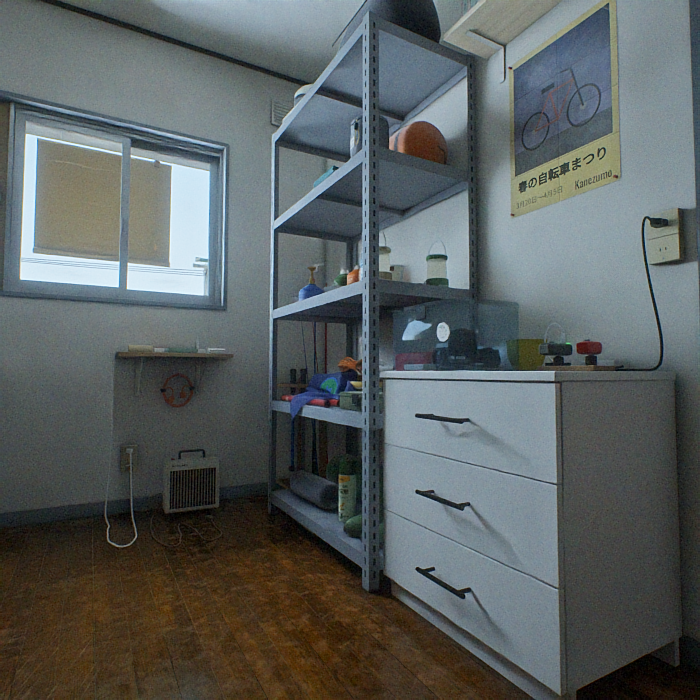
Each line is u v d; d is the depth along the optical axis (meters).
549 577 0.890
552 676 0.879
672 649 1.054
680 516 1.082
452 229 1.795
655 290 1.143
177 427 2.323
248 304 2.524
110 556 1.666
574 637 0.884
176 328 2.340
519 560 0.952
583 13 1.331
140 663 1.055
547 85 1.431
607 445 0.958
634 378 1.007
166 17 2.241
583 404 0.926
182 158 2.474
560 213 1.382
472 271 1.650
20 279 2.072
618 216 1.229
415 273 1.993
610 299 1.242
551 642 0.882
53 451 2.068
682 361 1.087
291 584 1.450
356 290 1.509
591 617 0.911
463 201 1.746
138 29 2.301
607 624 0.934
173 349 2.067
